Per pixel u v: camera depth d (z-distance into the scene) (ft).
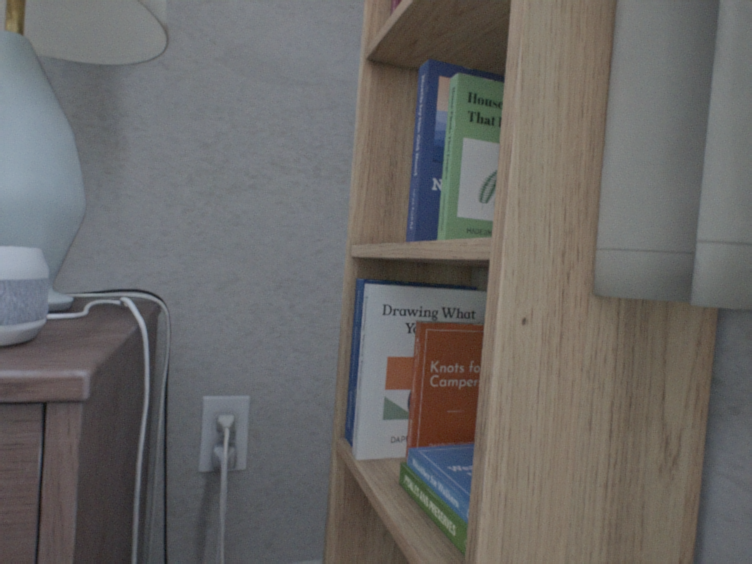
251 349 2.454
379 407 2.250
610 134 1.207
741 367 1.374
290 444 2.544
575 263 1.222
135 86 2.226
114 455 1.305
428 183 2.037
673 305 1.334
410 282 2.429
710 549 1.424
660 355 1.329
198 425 2.393
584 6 1.189
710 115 0.860
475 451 1.215
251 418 2.473
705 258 0.864
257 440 2.489
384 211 2.508
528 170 1.164
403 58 2.386
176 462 2.370
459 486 1.675
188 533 2.406
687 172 1.132
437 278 2.624
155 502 2.349
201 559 2.432
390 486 1.986
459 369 2.303
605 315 1.261
